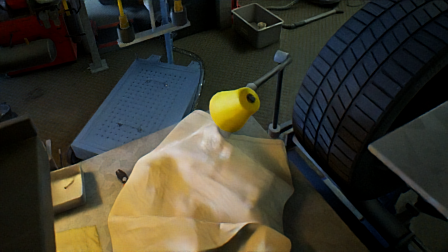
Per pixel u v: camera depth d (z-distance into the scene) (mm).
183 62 2512
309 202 653
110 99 1988
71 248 626
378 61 661
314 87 766
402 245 792
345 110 690
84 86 2395
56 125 2084
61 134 2012
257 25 2840
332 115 718
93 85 2394
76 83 2437
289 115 1935
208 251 574
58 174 758
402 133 149
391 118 643
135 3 3512
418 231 1308
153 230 622
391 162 137
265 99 2072
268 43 2559
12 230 126
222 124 729
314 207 643
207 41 2723
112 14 3350
